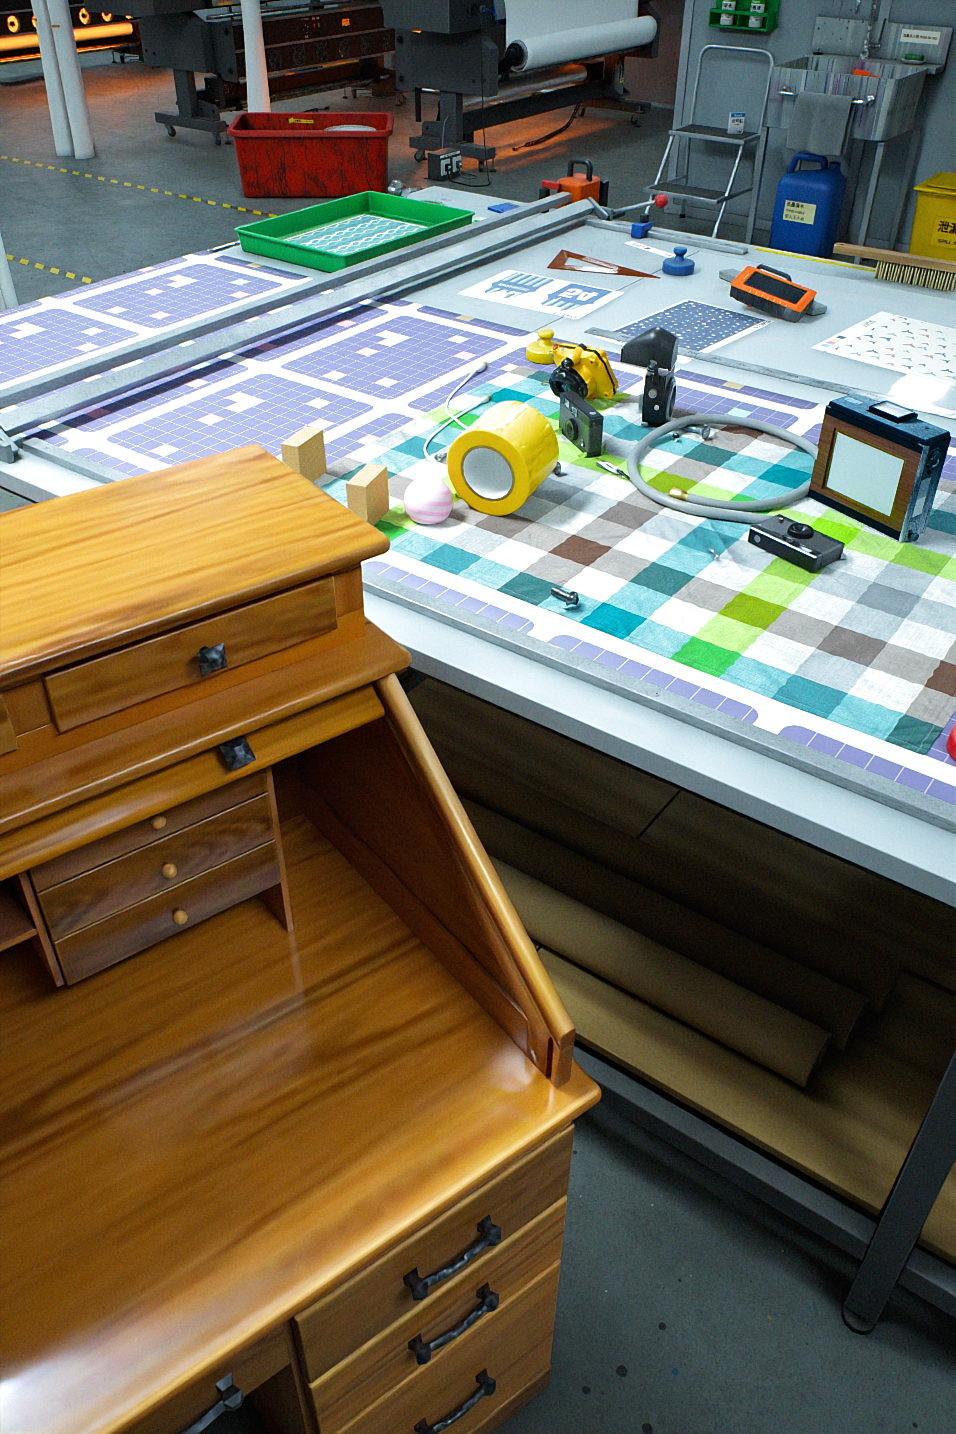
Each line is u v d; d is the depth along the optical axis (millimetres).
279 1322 947
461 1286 1162
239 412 1901
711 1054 1671
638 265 2589
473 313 2314
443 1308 1162
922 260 2447
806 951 1733
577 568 1496
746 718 1242
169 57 7566
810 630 1381
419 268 2419
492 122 7382
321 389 1984
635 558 1518
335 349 2142
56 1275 968
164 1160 1053
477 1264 1162
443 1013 1188
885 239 5793
